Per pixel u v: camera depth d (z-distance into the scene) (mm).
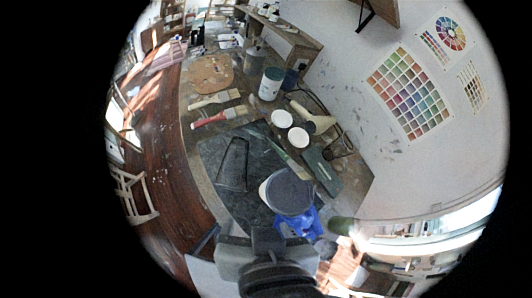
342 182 457
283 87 542
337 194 388
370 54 405
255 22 656
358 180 507
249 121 394
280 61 706
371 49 390
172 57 893
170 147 632
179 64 986
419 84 303
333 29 453
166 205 334
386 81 407
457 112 194
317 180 401
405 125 409
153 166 394
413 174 425
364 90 501
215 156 274
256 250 57
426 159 358
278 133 432
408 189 458
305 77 717
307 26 535
